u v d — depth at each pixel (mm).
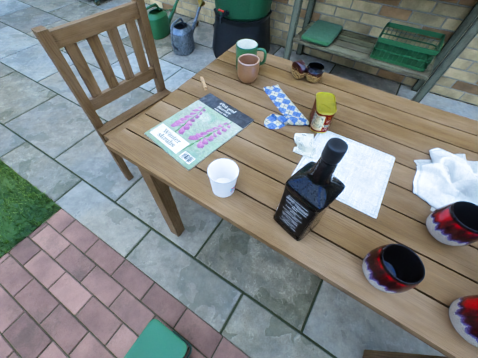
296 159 684
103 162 1594
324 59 2381
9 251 1249
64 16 2859
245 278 1185
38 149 1659
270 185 631
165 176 644
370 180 644
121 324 1069
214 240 1295
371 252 474
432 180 636
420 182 642
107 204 1413
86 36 906
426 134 750
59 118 1837
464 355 430
